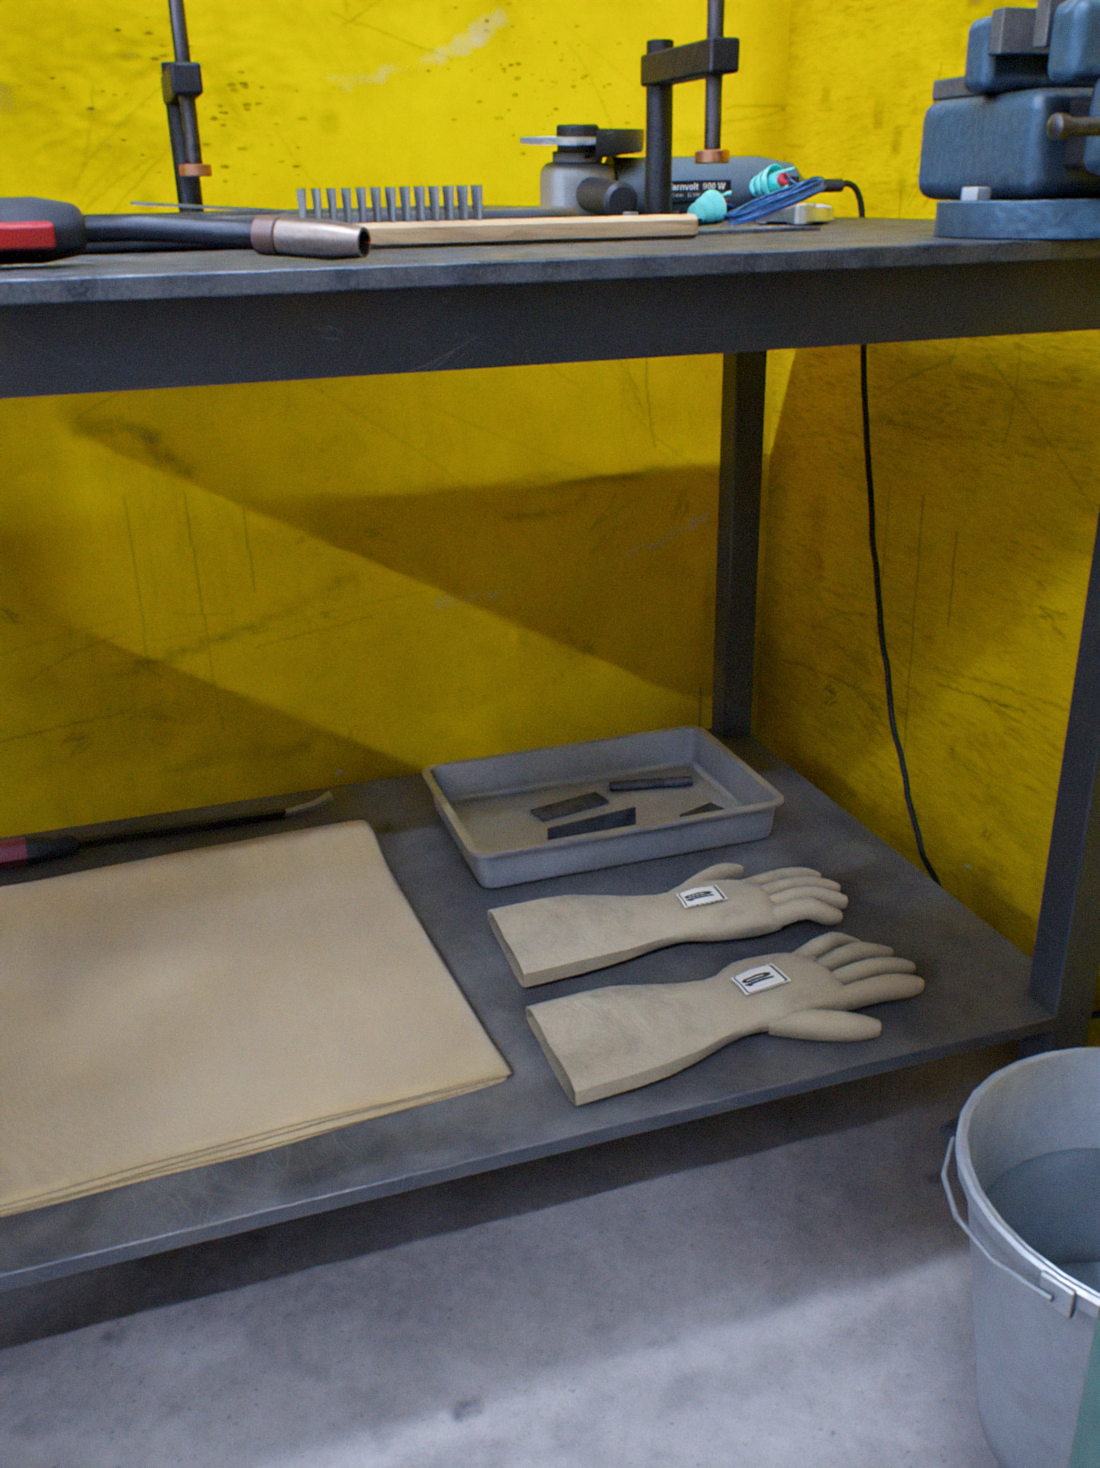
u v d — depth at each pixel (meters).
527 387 1.652
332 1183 0.946
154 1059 1.077
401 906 1.302
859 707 1.664
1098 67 0.736
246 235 0.711
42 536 1.530
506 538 1.717
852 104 1.487
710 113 1.026
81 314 0.678
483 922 1.280
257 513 1.600
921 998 1.146
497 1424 1.003
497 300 0.744
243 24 1.403
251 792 1.734
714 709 1.708
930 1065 1.399
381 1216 1.209
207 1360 1.063
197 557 1.597
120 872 1.333
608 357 0.778
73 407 1.489
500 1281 1.134
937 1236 1.172
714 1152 1.280
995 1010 1.127
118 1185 0.947
